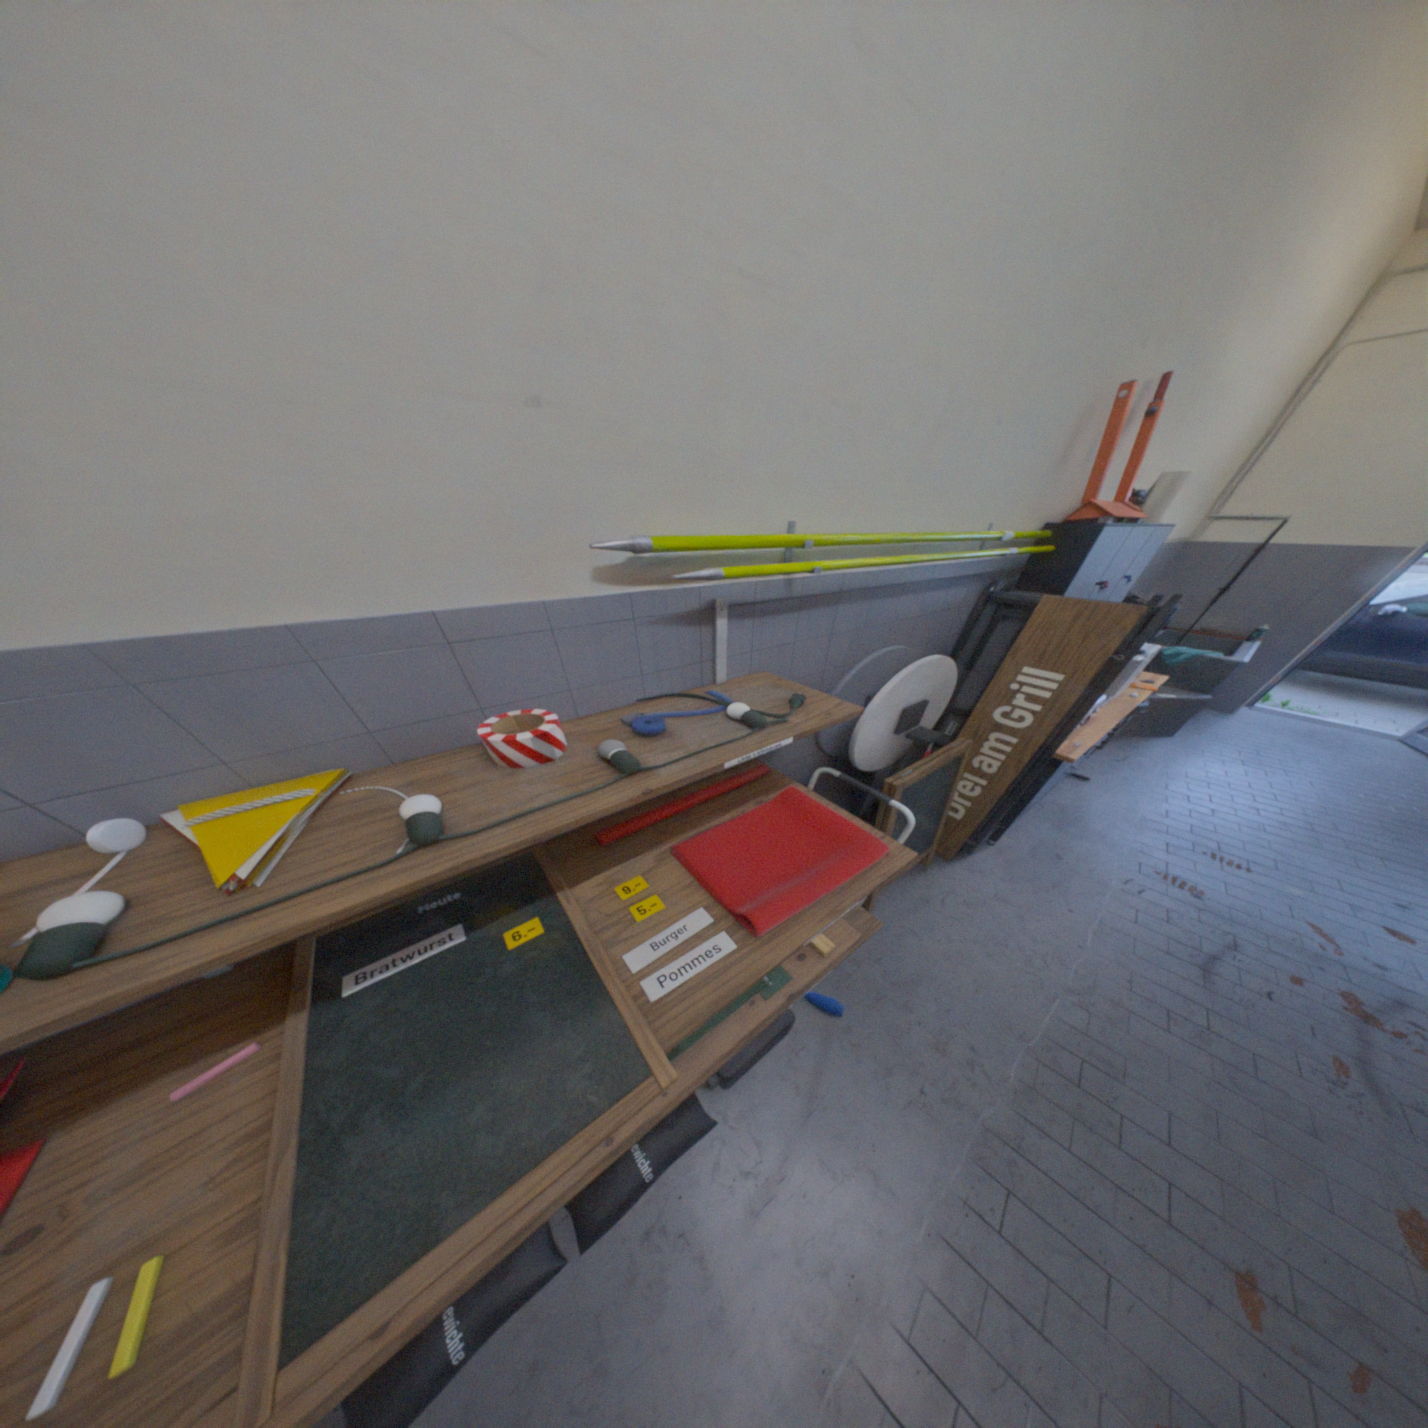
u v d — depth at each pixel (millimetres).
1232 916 1732
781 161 518
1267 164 1127
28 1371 353
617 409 564
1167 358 1417
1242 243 1283
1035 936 1641
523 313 461
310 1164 461
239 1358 359
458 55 353
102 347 334
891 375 794
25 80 270
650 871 861
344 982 640
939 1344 824
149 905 406
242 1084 532
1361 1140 1103
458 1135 484
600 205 449
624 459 603
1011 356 960
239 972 664
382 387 431
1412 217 2126
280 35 307
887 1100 1172
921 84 560
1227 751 2998
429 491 498
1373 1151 1084
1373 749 3041
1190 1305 868
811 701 880
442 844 485
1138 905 1779
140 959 356
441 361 445
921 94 566
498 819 526
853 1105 1161
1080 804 2417
